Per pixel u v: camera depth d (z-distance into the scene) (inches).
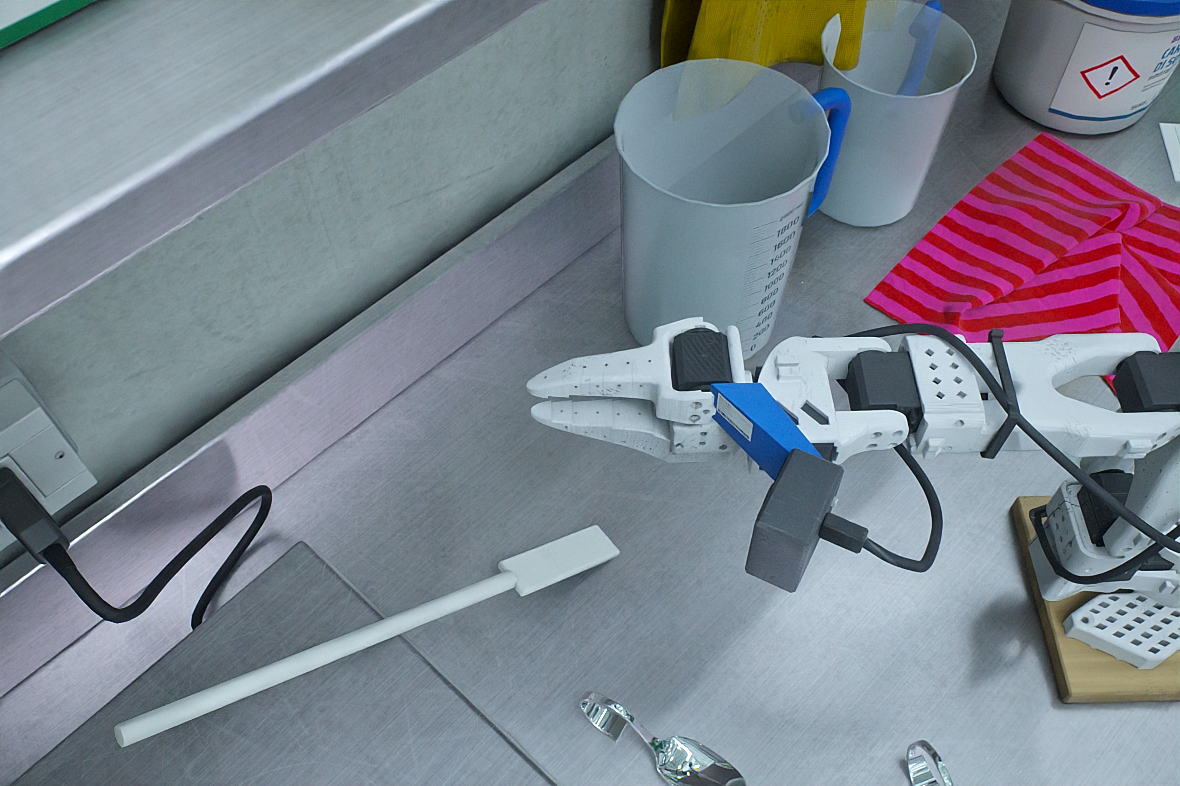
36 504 21.08
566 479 31.01
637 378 19.52
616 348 33.65
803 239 36.18
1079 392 32.61
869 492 30.71
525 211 32.12
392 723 23.98
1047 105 38.36
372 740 23.77
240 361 28.51
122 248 9.47
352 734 23.84
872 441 19.98
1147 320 33.96
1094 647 27.30
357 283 30.15
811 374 20.10
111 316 24.41
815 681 27.61
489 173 31.60
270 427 29.00
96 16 10.41
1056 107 38.18
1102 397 32.50
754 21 31.39
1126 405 20.83
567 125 33.05
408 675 24.60
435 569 29.44
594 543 29.35
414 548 29.80
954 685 27.52
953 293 34.58
